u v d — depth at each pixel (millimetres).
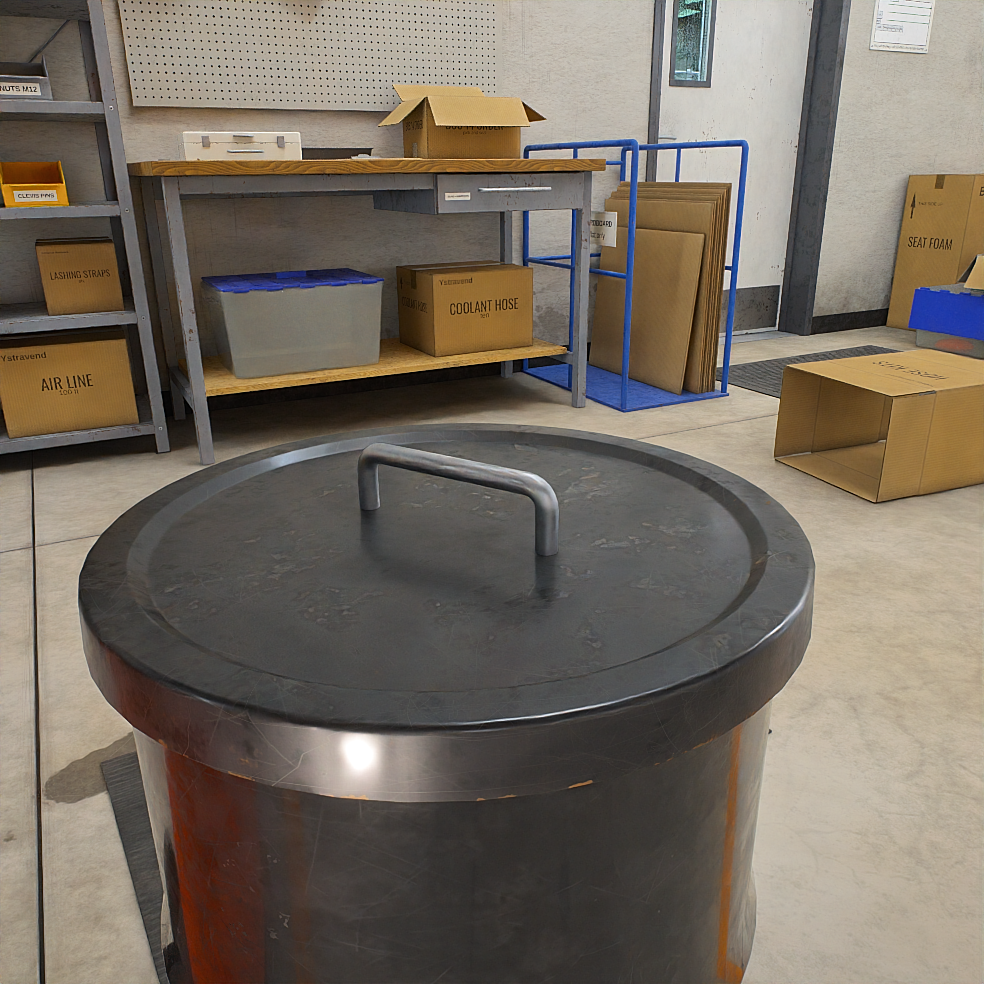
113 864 1135
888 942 1009
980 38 4545
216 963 399
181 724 322
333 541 455
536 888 339
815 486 2448
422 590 401
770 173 4388
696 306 3322
